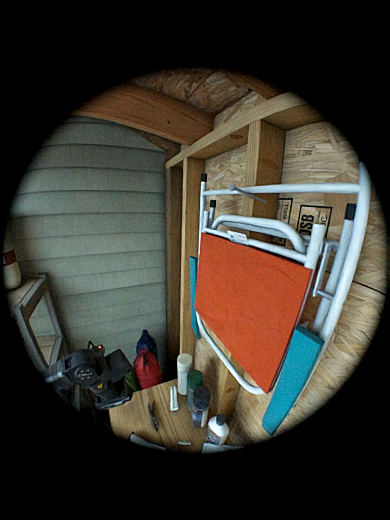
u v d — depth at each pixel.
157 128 0.545
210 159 0.674
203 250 0.488
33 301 0.615
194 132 0.602
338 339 0.307
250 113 0.346
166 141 0.909
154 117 0.529
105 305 1.019
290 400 0.248
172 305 1.129
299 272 0.234
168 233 0.993
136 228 0.973
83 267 0.906
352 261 0.182
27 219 0.718
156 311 1.208
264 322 0.298
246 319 0.341
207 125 0.614
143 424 0.594
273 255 0.278
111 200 0.875
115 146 0.807
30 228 0.733
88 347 0.458
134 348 1.211
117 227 0.926
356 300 0.276
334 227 0.304
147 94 0.492
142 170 0.898
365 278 0.260
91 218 0.859
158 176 0.947
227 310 0.399
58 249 0.823
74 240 0.851
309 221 0.350
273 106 0.289
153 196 0.969
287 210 0.397
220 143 0.499
